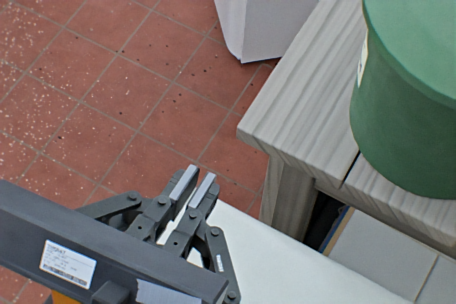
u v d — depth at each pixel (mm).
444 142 608
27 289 1552
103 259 351
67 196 1651
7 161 1685
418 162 649
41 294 1548
